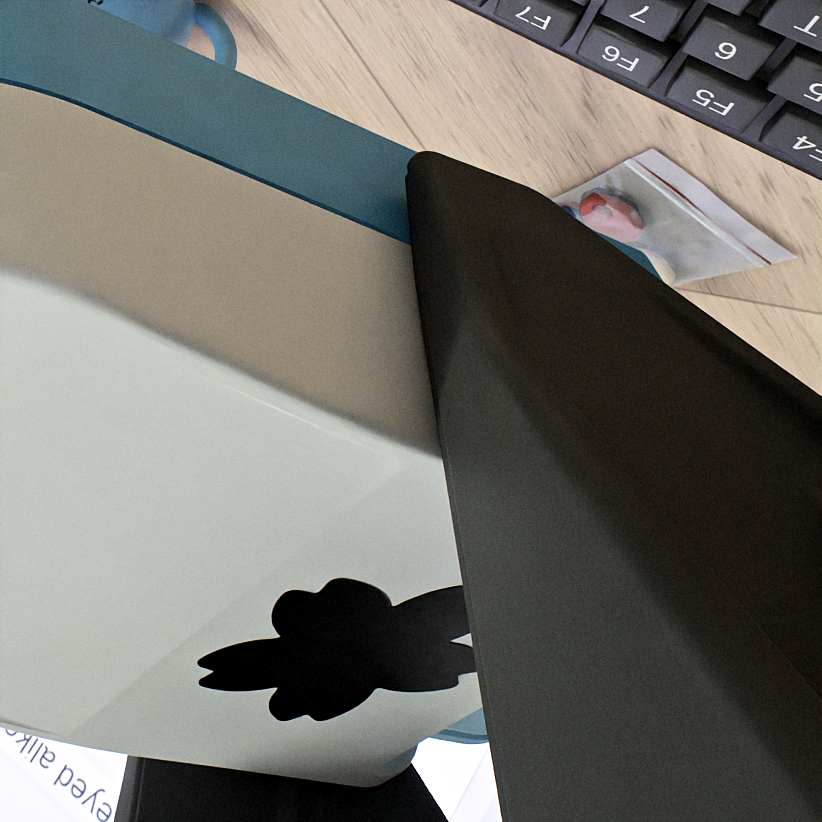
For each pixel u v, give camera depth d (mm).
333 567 82
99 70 83
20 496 77
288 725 101
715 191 363
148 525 79
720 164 352
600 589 51
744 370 82
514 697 54
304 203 87
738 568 65
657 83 311
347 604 86
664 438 72
